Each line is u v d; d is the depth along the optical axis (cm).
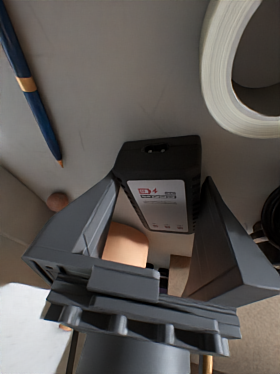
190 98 8.6
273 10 5.8
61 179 17.7
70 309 6.2
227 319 6.6
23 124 12.4
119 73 8.3
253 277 7.3
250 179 12.4
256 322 23.9
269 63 6.9
